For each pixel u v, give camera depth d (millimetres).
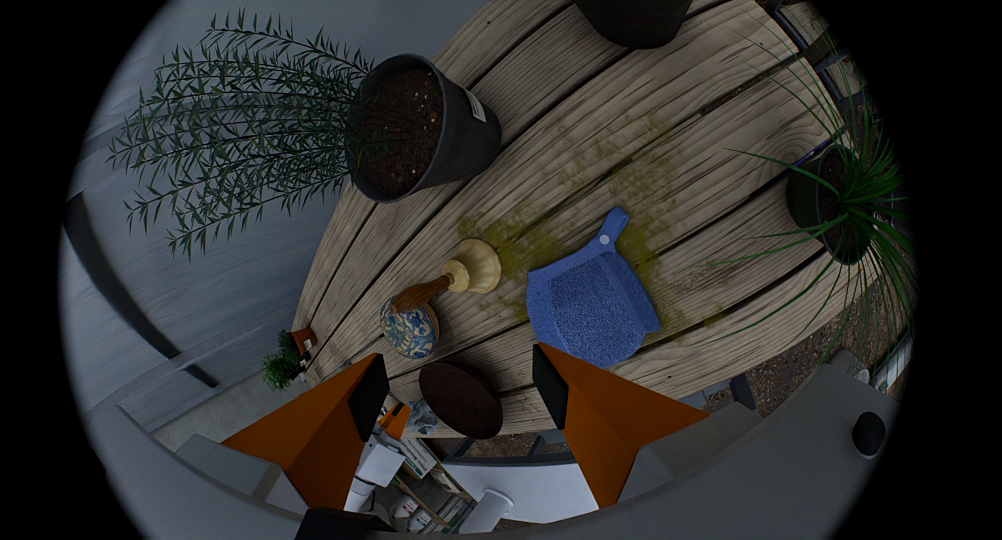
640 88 203
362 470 339
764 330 200
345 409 59
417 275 458
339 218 541
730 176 185
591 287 284
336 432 51
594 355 304
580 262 292
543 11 208
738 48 111
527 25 227
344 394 60
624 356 291
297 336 817
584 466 53
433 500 2225
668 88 186
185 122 151
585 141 257
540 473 579
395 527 1791
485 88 289
